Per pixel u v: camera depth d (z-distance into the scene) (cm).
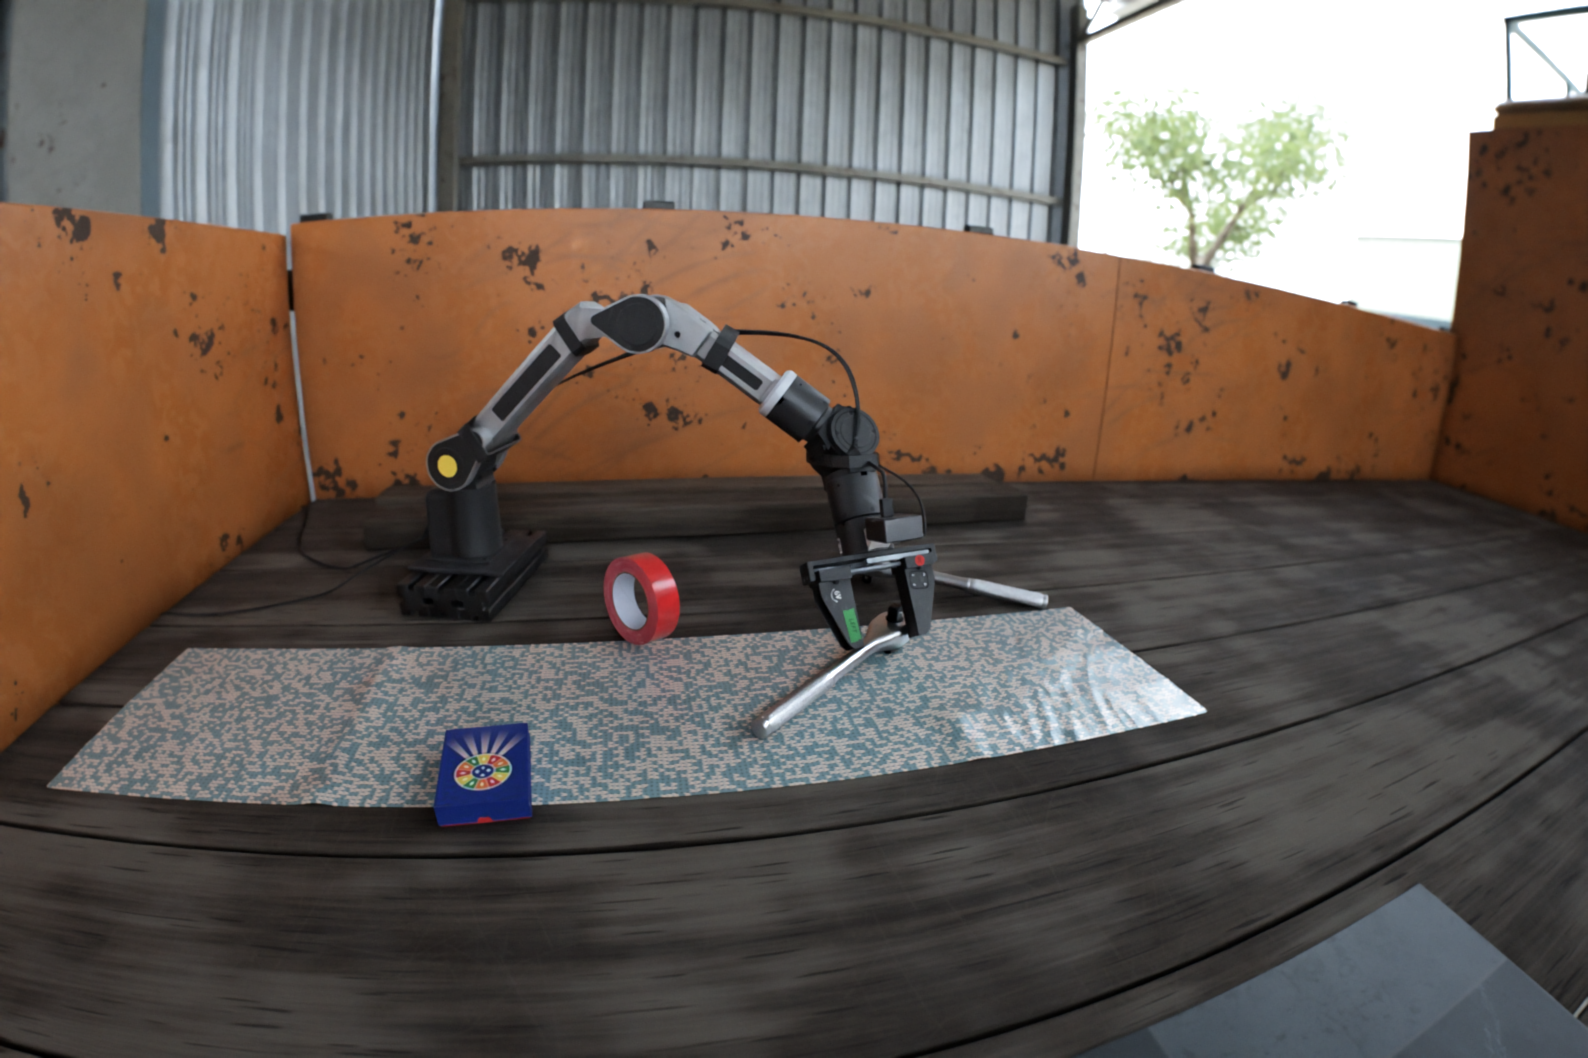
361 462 116.3
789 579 90.2
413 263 107.7
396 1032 28.0
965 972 34.5
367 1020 28.3
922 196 485.2
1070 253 132.2
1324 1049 25.7
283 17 191.8
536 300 114.7
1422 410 173.4
